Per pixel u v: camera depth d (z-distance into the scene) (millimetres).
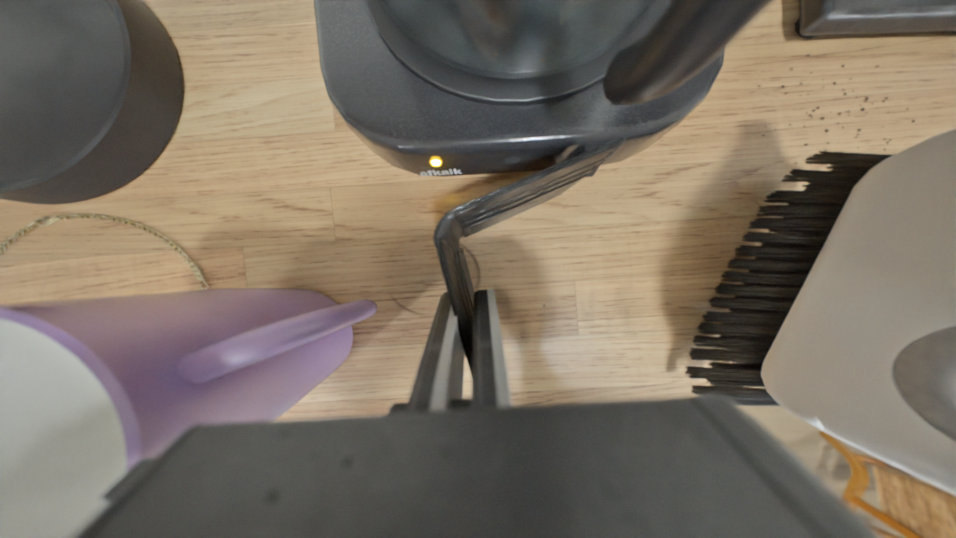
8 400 74
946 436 61
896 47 134
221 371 62
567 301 141
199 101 142
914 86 135
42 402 79
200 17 140
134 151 132
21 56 126
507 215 120
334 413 145
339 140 141
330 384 145
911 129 135
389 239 142
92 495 72
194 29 141
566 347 142
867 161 102
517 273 141
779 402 93
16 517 64
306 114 141
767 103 136
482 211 90
